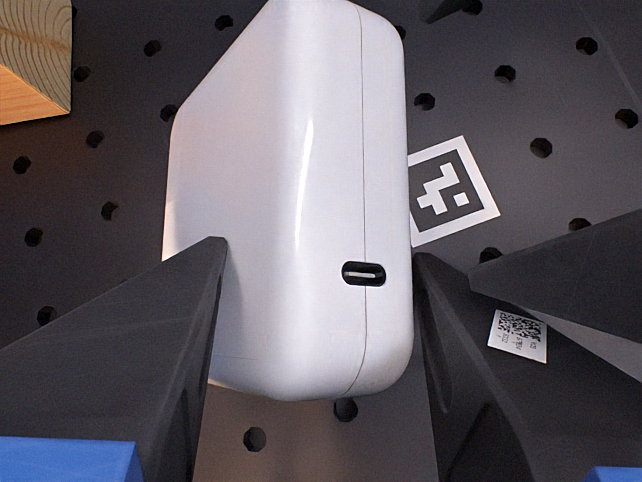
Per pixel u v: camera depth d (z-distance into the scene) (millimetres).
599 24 290
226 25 332
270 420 257
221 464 255
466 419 72
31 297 289
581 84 283
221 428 259
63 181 305
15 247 298
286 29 94
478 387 69
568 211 266
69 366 59
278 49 95
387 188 95
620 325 59
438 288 91
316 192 86
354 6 101
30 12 287
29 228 300
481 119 284
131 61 321
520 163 276
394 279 92
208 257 93
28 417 51
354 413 265
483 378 67
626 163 269
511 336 76
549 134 278
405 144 101
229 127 112
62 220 299
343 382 86
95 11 334
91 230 295
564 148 275
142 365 61
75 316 69
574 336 251
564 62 287
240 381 94
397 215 95
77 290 287
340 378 85
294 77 90
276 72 94
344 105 93
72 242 295
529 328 79
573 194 268
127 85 317
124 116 312
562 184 270
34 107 300
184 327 70
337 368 84
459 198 274
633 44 285
